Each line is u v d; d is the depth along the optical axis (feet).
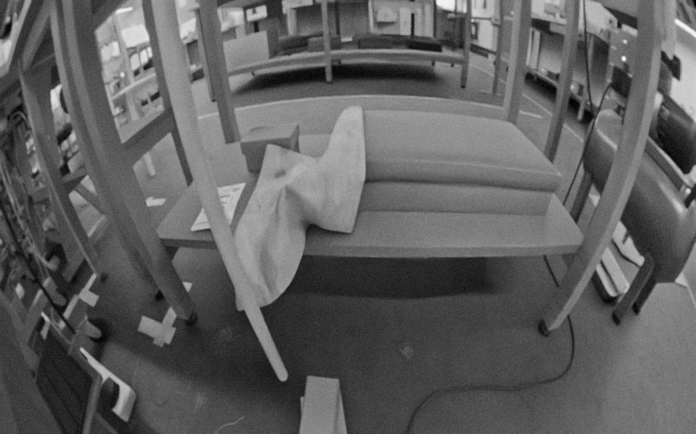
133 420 1.059
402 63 9.253
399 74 7.408
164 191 3.221
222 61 1.907
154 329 1.596
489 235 1.125
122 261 2.185
